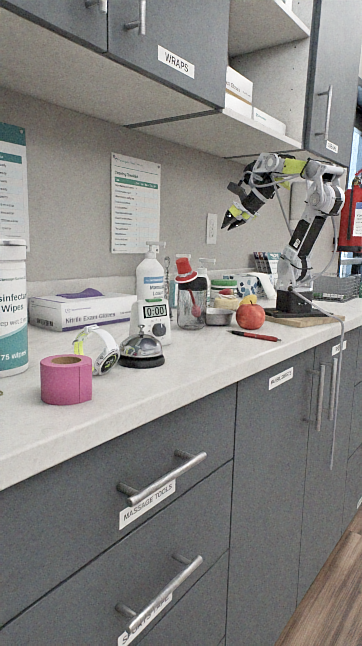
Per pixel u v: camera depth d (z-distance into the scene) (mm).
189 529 770
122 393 620
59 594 546
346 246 2799
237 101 1303
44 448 473
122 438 601
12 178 1054
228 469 858
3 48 807
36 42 777
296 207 2268
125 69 880
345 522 1632
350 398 1491
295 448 1135
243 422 884
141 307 867
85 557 574
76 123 1186
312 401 1195
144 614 619
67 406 567
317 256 2702
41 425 508
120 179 1326
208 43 1035
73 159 1192
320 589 1509
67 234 1205
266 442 986
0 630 486
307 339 1051
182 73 976
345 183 2928
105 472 583
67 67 881
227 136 1397
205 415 766
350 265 3779
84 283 1247
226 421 828
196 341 957
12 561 485
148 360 745
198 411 746
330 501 1446
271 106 1600
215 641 901
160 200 1491
